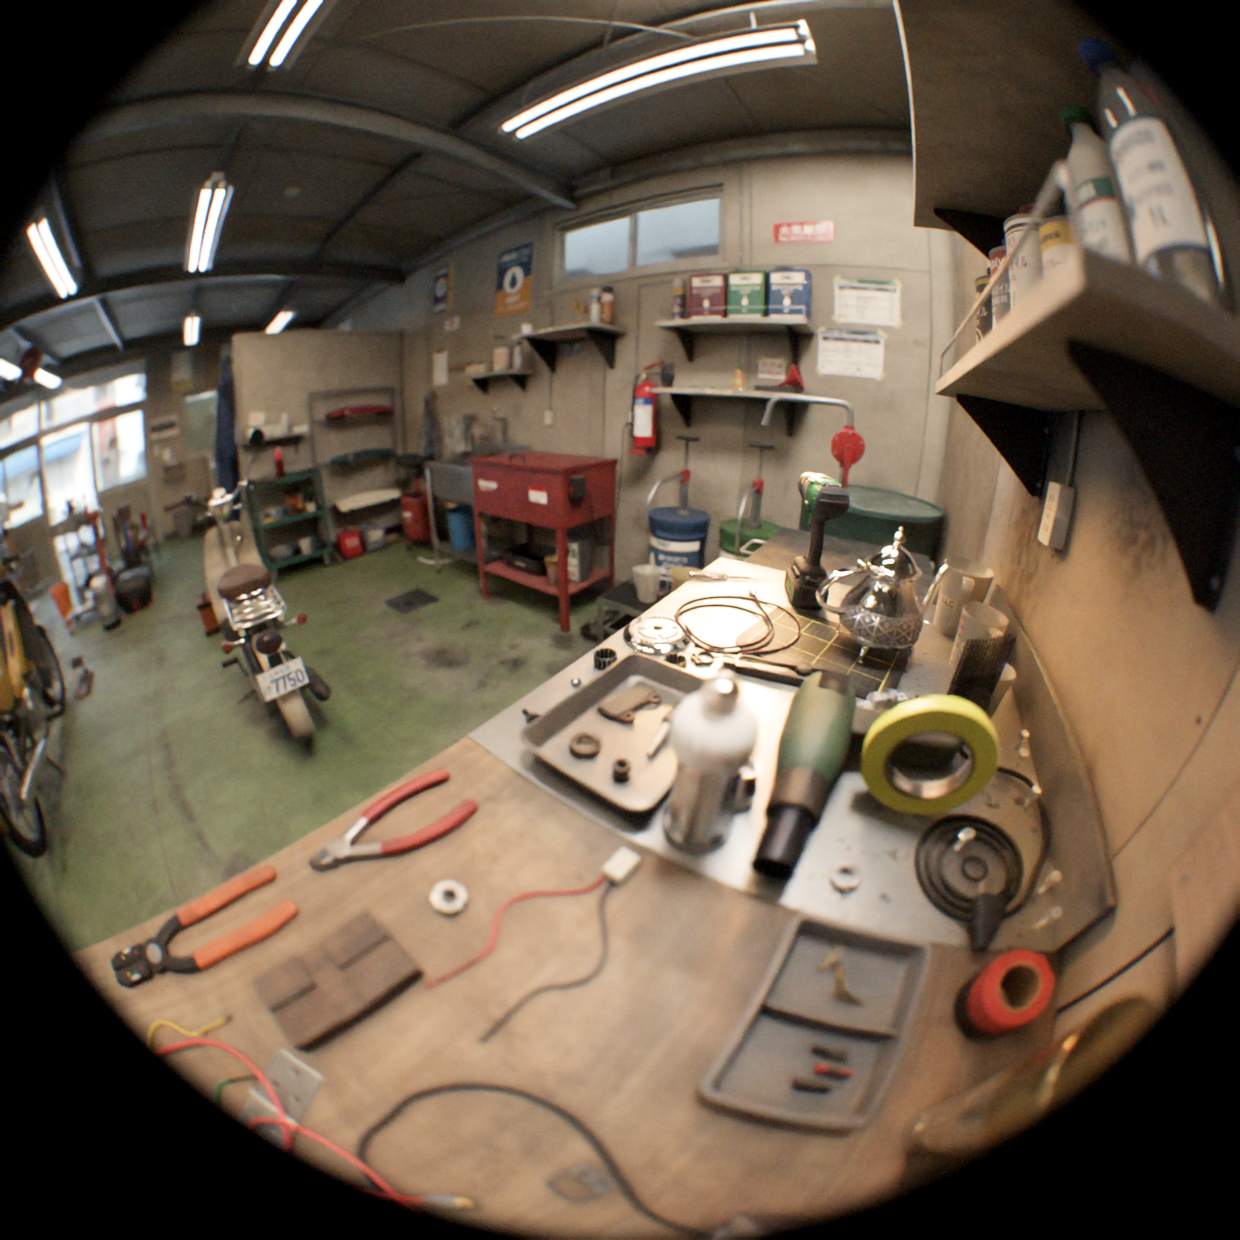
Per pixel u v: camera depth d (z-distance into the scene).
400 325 3.357
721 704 0.244
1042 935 0.125
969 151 0.264
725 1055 0.111
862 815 0.300
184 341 2.489
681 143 1.622
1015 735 0.354
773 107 1.194
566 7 0.601
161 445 2.994
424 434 3.255
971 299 0.981
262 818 0.840
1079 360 0.143
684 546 2.012
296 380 2.619
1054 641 0.366
